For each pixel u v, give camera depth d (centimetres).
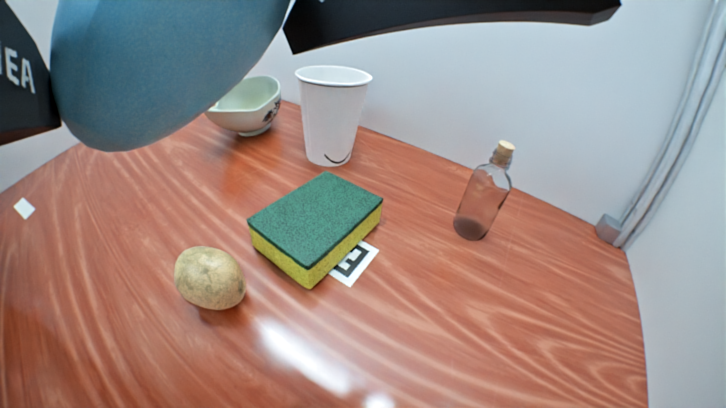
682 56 12.8
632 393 9.9
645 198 20.9
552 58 24.1
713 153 10.5
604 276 21.5
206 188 26.3
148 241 19.2
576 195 29.2
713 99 10.4
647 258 19.3
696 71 11.7
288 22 6.6
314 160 32.5
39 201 18.0
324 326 16.6
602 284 20.6
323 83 25.0
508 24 25.2
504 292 20.0
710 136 11.1
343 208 21.8
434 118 36.3
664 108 17.2
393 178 32.2
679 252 13.6
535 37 24.1
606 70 20.7
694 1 8.7
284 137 37.6
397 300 18.9
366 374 14.1
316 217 20.6
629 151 22.5
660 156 19.0
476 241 24.9
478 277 21.3
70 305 11.5
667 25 12.6
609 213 27.0
